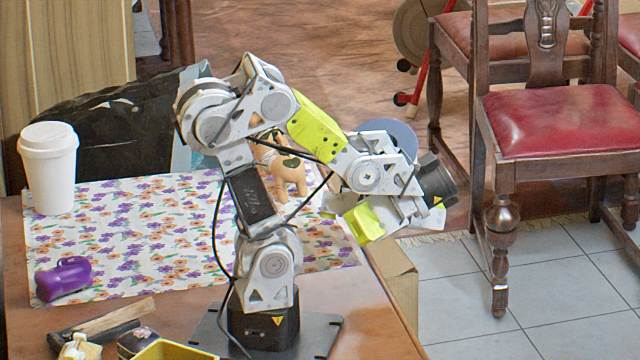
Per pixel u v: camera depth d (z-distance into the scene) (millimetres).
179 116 1564
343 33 5347
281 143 2075
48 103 2953
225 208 2048
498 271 3397
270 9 5576
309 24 5426
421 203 1703
